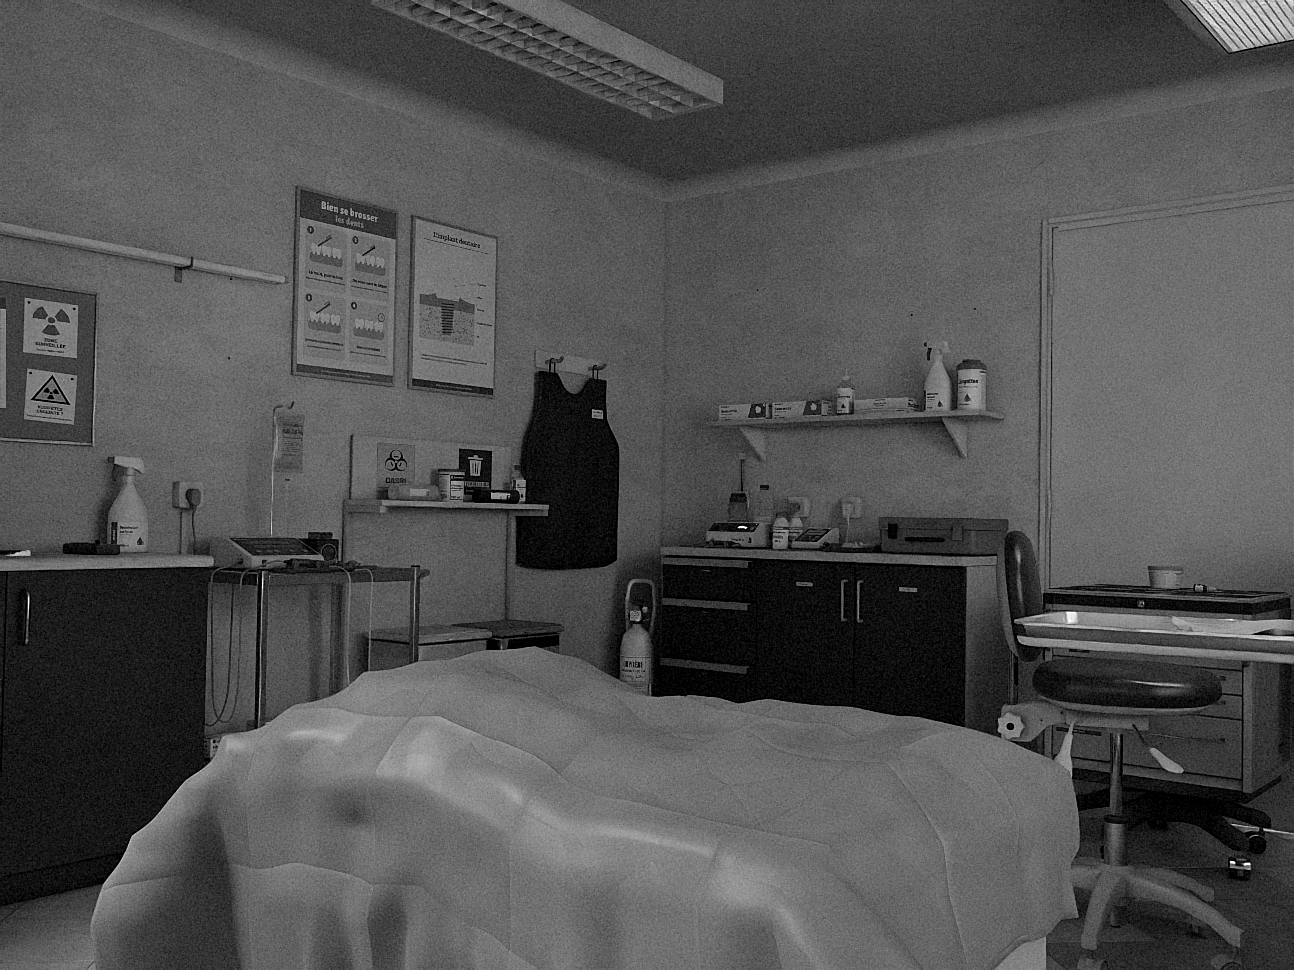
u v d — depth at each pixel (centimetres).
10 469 340.6
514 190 490.8
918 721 111.3
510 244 489.0
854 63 410.5
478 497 456.4
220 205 390.5
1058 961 279.8
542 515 474.7
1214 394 417.0
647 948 84.1
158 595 330.8
